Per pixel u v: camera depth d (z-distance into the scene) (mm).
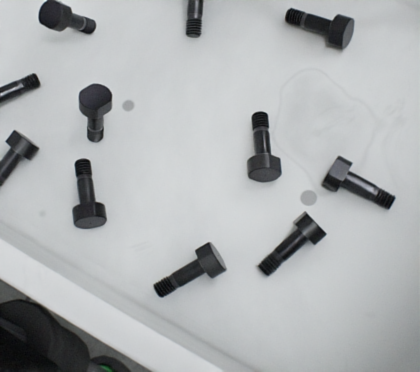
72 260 549
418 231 531
